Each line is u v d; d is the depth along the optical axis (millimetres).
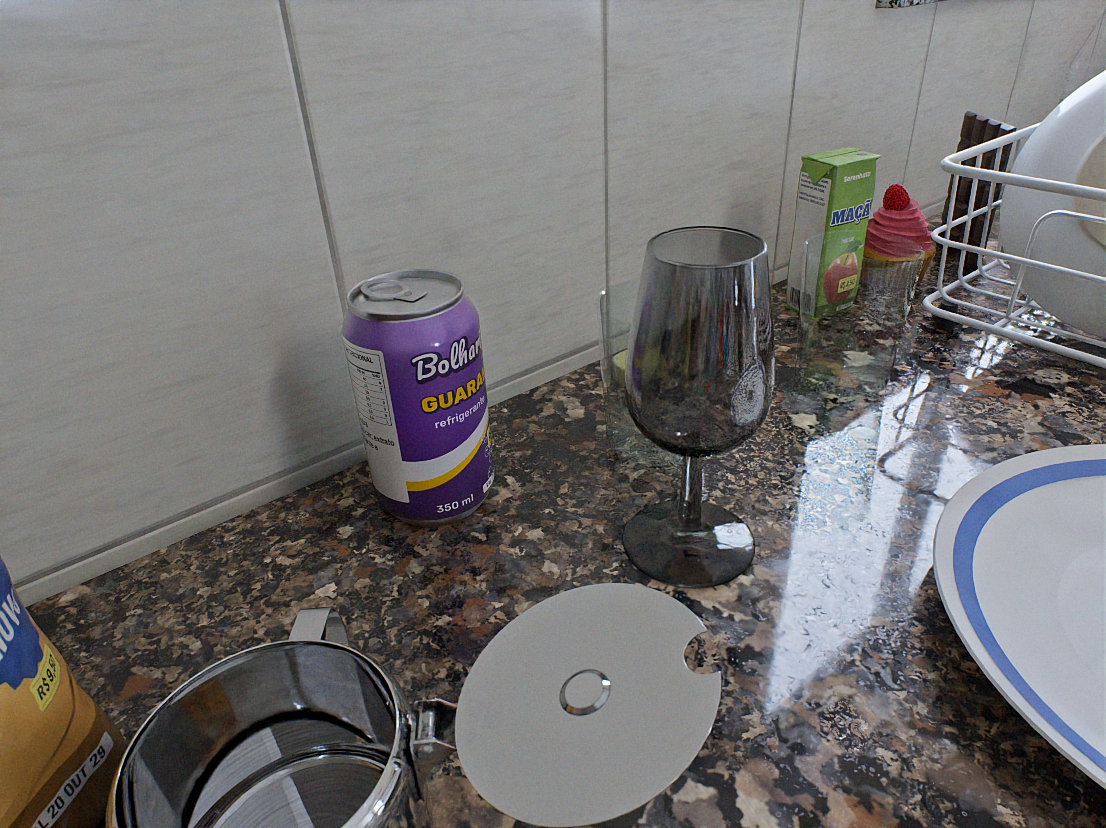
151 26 328
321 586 372
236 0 344
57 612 365
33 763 238
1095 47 941
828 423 474
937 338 564
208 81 349
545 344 547
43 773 243
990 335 565
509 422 491
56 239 336
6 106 308
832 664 320
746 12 546
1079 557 359
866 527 391
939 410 481
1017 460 397
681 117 545
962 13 723
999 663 294
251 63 358
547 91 466
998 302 612
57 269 340
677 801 272
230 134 364
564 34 458
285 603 363
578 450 461
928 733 291
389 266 444
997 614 324
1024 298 617
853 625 337
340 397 457
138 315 369
